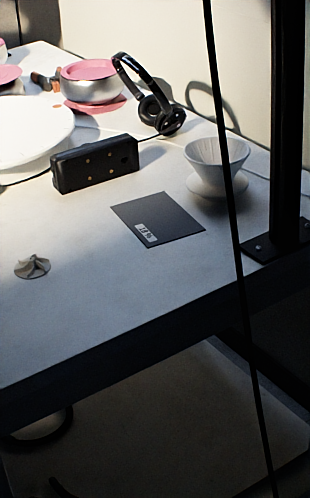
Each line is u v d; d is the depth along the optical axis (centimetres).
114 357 92.5
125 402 154.6
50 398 89.3
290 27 85.7
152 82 124.2
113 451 143.5
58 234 108.8
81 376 90.7
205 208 112.6
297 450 140.8
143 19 164.6
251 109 144.8
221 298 97.3
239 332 195.2
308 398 176.9
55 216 113.1
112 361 92.6
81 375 90.6
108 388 158.3
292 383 180.6
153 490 135.0
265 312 182.0
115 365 93.2
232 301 100.7
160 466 139.8
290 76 89.1
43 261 102.6
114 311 93.4
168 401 154.2
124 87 155.1
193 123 138.1
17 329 91.3
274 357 185.7
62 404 90.9
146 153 128.8
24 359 86.7
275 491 99.2
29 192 119.8
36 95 154.6
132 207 113.6
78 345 88.4
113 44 179.7
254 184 117.9
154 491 134.7
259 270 99.2
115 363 93.1
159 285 97.4
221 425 147.7
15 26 242.1
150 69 169.9
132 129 137.3
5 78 144.5
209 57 64.3
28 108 134.9
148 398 155.2
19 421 88.1
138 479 137.3
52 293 97.1
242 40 139.1
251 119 146.0
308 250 103.5
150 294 95.9
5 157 118.6
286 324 176.2
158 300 94.8
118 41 177.2
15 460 142.3
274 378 186.8
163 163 125.4
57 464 141.2
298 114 92.8
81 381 91.1
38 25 230.9
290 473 138.4
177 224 108.9
